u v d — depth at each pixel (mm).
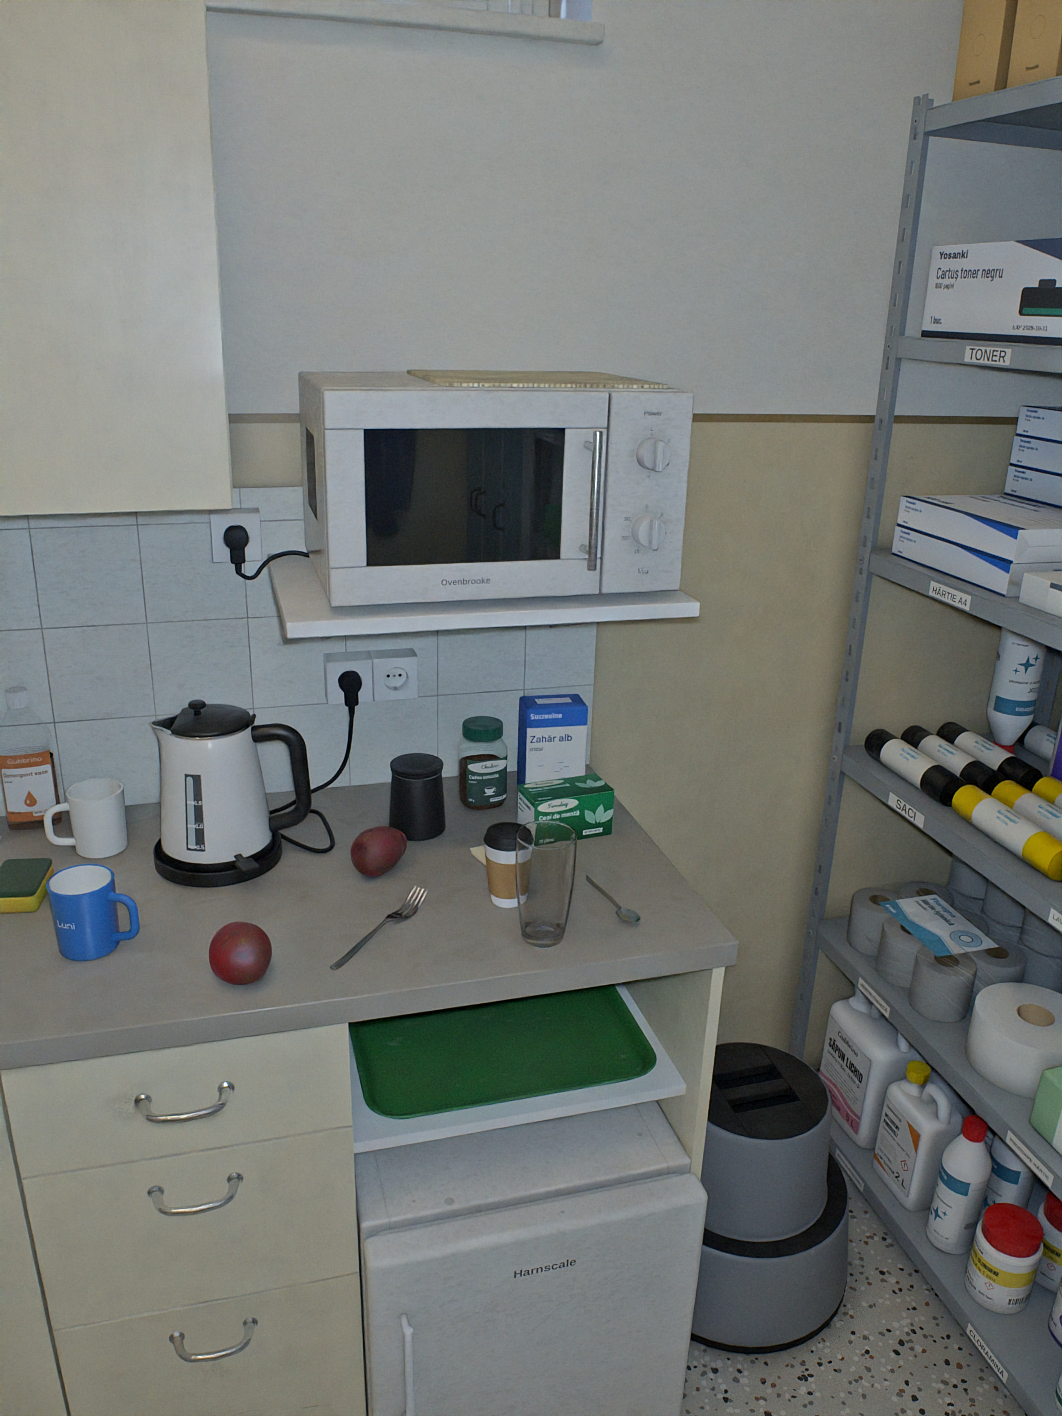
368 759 1797
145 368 1226
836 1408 1711
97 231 1164
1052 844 1548
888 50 1635
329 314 1549
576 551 1362
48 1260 1300
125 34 1107
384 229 1530
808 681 1995
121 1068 1235
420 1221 1433
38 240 1151
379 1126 1446
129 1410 1419
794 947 2211
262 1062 1285
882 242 1741
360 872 1497
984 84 1533
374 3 1400
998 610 1561
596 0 1499
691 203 1635
